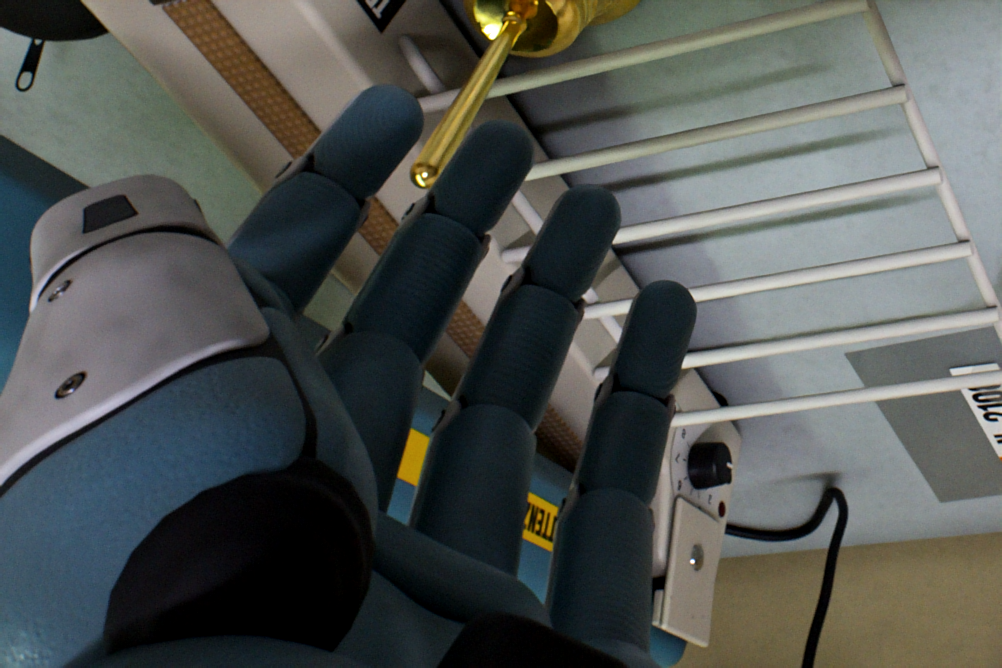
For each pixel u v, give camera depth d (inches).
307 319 13.74
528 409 7.03
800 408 18.42
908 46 16.99
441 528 5.78
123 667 2.67
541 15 14.78
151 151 19.97
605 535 6.19
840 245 19.93
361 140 7.28
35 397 3.44
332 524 3.13
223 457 3.10
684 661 26.23
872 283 20.50
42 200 10.43
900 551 26.61
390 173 7.48
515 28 14.52
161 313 3.71
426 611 4.53
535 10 14.75
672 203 19.63
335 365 6.46
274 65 14.70
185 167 20.16
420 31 16.10
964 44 16.87
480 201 7.78
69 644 2.85
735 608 26.87
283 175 7.05
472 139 7.99
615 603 5.71
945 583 25.60
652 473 6.87
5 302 9.90
